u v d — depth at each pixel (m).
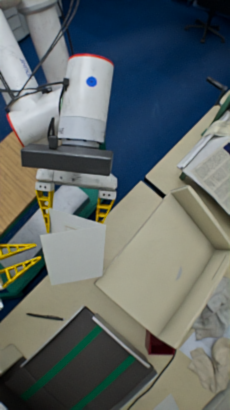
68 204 1.507
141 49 2.344
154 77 2.195
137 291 0.572
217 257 0.662
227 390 0.641
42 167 0.308
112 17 2.576
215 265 0.642
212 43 2.436
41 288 0.772
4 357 0.588
